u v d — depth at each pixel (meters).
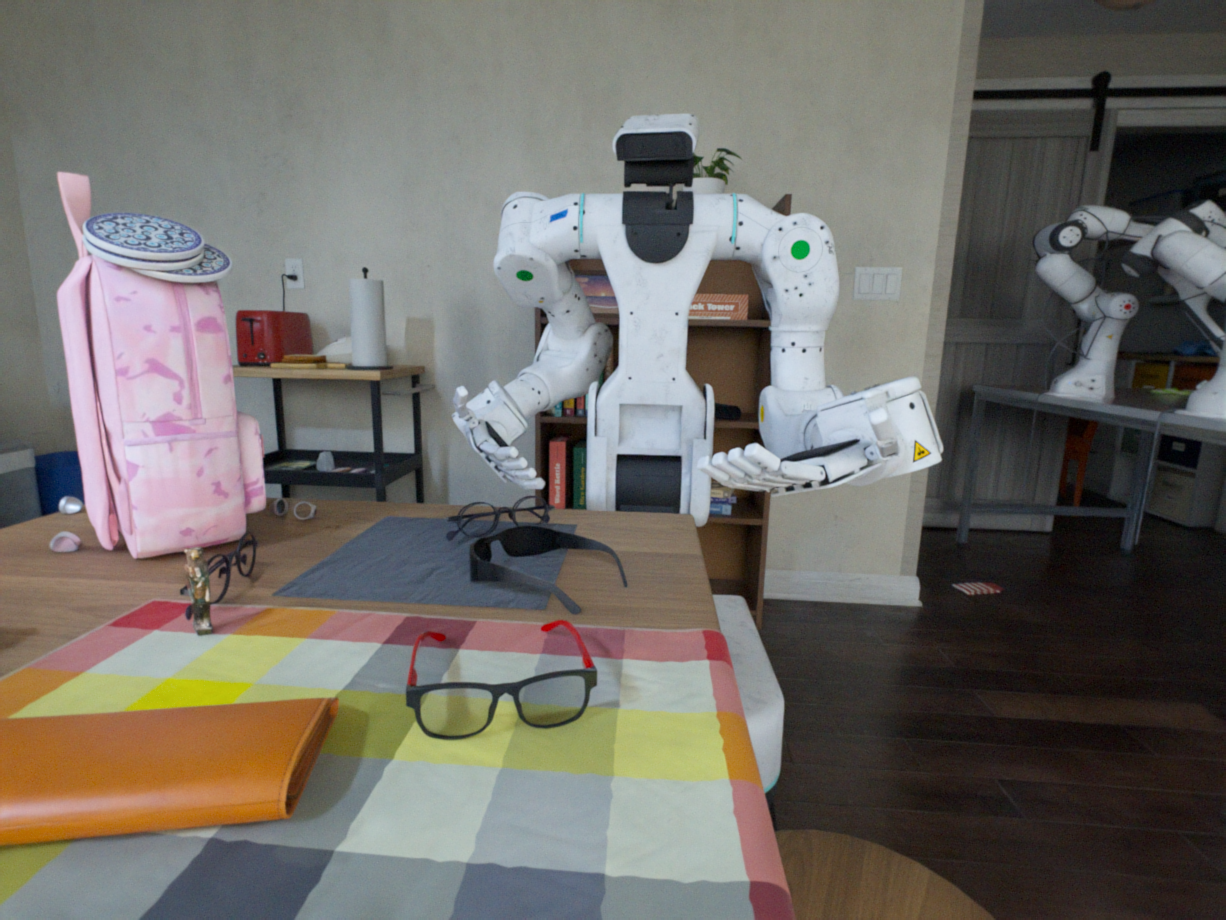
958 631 2.155
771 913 0.257
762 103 2.109
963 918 0.586
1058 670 1.909
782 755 1.499
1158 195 3.832
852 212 2.147
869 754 1.507
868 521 2.340
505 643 0.485
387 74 2.199
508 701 0.408
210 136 2.294
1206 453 3.332
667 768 0.347
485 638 0.493
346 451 2.428
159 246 0.611
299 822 0.305
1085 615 2.299
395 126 2.229
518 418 0.970
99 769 0.302
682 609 0.553
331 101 2.233
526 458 2.413
